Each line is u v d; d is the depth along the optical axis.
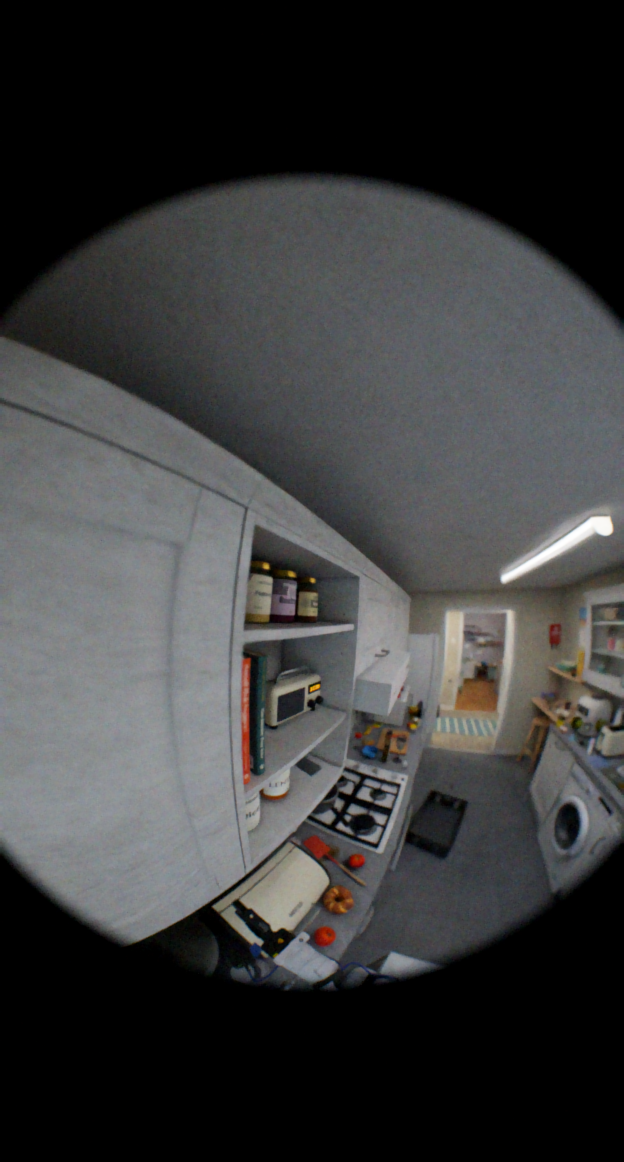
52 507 0.083
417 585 2.116
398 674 0.648
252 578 0.400
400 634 1.465
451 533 0.707
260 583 0.405
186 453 0.175
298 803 0.375
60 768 0.056
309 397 0.255
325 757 0.585
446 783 1.312
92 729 0.094
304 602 0.559
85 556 0.112
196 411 0.267
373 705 0.560
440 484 0.432
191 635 0.195
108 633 0.125
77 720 0.086
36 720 0.056
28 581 0.070
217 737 0.202
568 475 0.222
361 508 0.623
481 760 1.483
